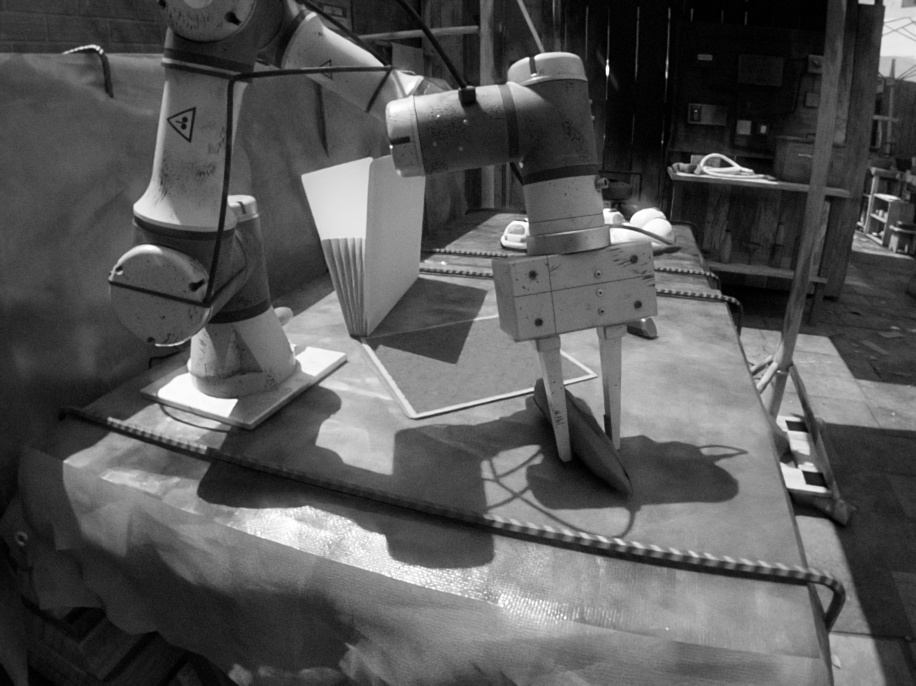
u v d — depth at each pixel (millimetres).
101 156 621
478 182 3796
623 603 334
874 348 2586
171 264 407
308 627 392
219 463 483
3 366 529
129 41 1492
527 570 365
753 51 2815
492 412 564
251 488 450
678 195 2889
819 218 1354
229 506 427
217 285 451
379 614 358
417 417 552
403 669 351
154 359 729
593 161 407
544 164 402
